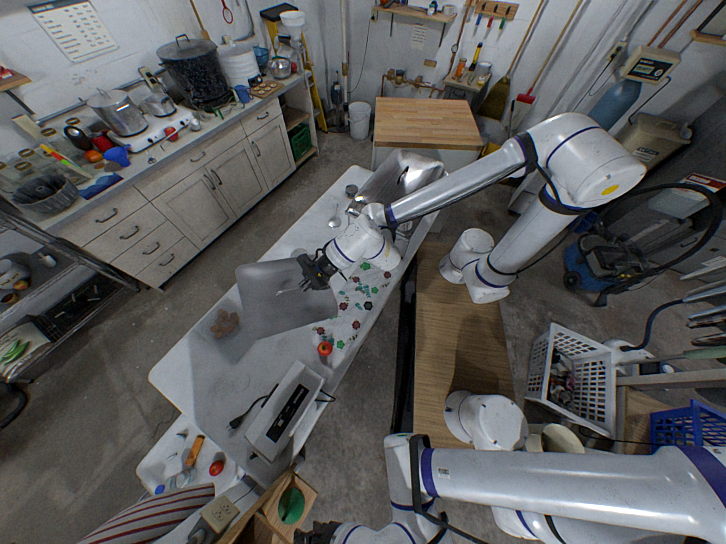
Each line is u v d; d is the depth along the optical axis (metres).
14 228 1.252
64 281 1.814
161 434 1.492
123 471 1.397
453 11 2.115
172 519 0.559
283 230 2.359
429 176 1.164
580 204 0.540
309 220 1.422
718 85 1.728
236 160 1.996
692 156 1.691
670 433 1.272
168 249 1.838
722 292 0.801
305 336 1.064
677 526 0.291
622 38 1.799
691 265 2.028
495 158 0.636
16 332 1.594
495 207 2.537
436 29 2.325
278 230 2.359
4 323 1.634
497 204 2.561
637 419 1.343
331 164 2.903
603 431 1.287
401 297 1.842
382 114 1.739
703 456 0.300
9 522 1.280
